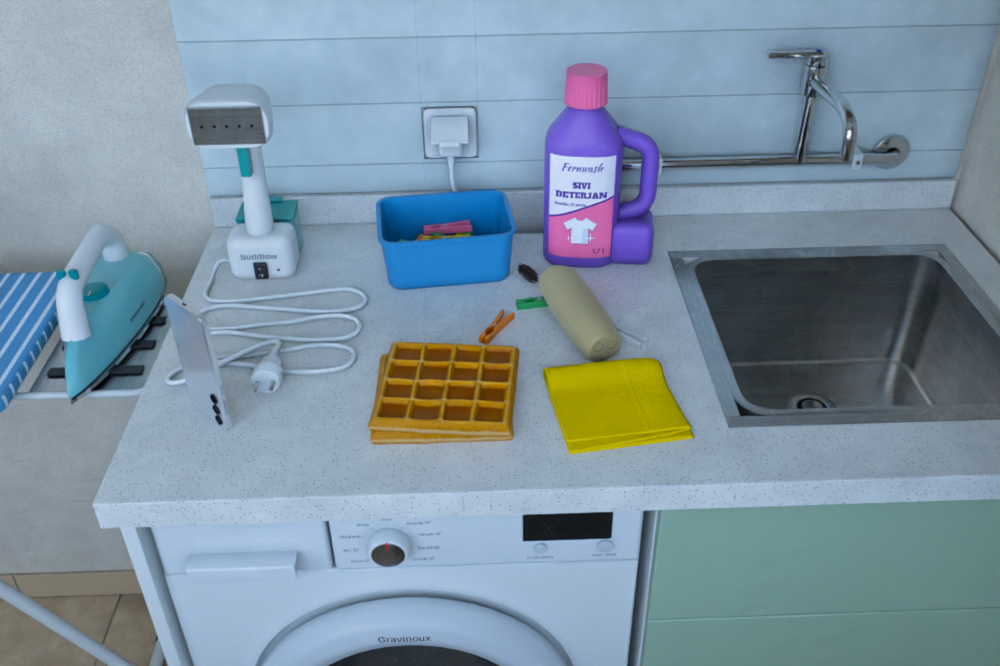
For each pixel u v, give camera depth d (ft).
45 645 6.410
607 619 4.134
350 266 4.713
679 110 4.800
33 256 5.185
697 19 4.538
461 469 3.517
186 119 3.983
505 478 3.476
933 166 5.029
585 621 4.137
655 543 3.833
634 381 3.861
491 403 3.666
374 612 3.924
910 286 4.841
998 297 4.422
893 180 5.059
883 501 3.520
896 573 3.939
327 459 3.569
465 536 3.785
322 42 4.539
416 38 4.544
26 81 4.625
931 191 5.078
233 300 4.431
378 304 4.430
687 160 4.850
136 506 3.403
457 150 4.769
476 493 3.424
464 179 4.979
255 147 4.302
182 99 4.704
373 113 4.753
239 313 4.381
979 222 4.912
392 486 3.448
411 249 4.375
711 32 4.576
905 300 4.892
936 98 4.810
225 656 4.190
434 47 4.572
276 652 4.069
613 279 4.587
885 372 5.021
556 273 4.239
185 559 3.805
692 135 4.880
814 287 4.831
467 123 4.715
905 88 4.774
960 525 3.785
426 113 4.747
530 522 3.745
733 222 5.039
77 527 6.390
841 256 4.732
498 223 4.822
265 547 3.781
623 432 3.622
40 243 5.140
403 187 4.994
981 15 4.574
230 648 4.159
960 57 4.691
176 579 3.891
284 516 3.457
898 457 3.545
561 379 3.861
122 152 4.855
